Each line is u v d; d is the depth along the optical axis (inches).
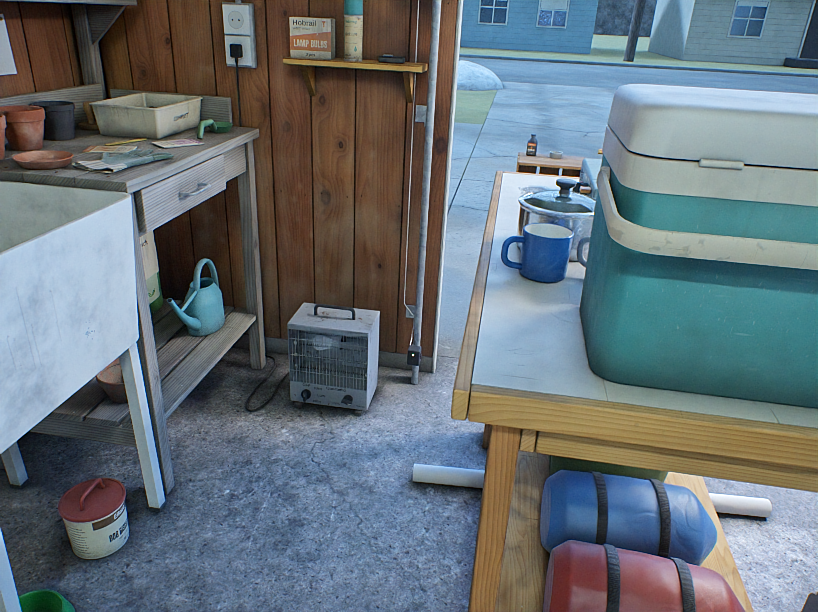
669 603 41.25
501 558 34.83
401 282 89.45
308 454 76.20
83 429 67.38
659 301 27.46
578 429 28.28
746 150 24.29
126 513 62.48
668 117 24.37
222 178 71.74
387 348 94.28
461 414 29.00
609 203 26.30
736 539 66.79
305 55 75.00
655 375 29.03
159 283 88.67
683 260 26.50
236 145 74.29
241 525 65.34
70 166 57.74
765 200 24.87
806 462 27.06
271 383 90.15
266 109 82.43
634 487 50.46
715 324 27.48
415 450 77.84
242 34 77.53
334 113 81.19
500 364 30.82
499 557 34.79
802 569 63.50
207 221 90.59
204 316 81.98
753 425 27.03
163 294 97.01
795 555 65.15
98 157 61.49
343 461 75.32
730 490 73.82
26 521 64.54
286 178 85.91
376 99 79.54
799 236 25.30
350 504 68.83
